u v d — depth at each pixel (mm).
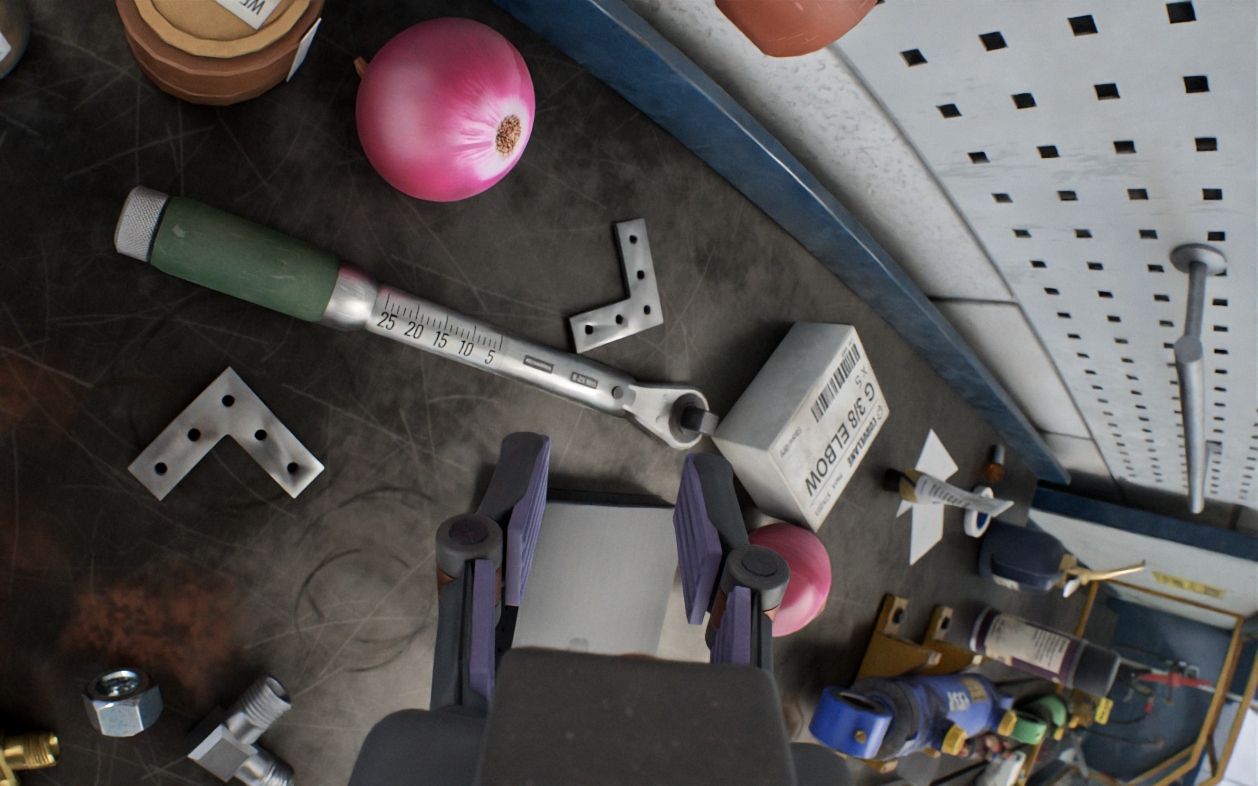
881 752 454
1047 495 883
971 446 653
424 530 295
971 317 522
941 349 512
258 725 233
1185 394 273
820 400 384
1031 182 280
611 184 333
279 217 238
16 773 174
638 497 363
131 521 215
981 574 725
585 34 282
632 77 306
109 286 201
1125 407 494
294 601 260
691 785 52
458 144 216
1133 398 467
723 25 299
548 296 320
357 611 279
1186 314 257
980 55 219
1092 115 216
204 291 225
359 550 277
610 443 355
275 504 252
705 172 371
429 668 304
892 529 563
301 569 261
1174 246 262
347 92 246
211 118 215
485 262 297
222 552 239
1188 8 159
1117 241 286
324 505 265
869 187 397
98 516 207
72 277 192
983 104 245
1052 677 663
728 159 354
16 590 186
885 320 503
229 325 232
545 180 310
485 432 309
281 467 248
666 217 357
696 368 386
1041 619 1208
